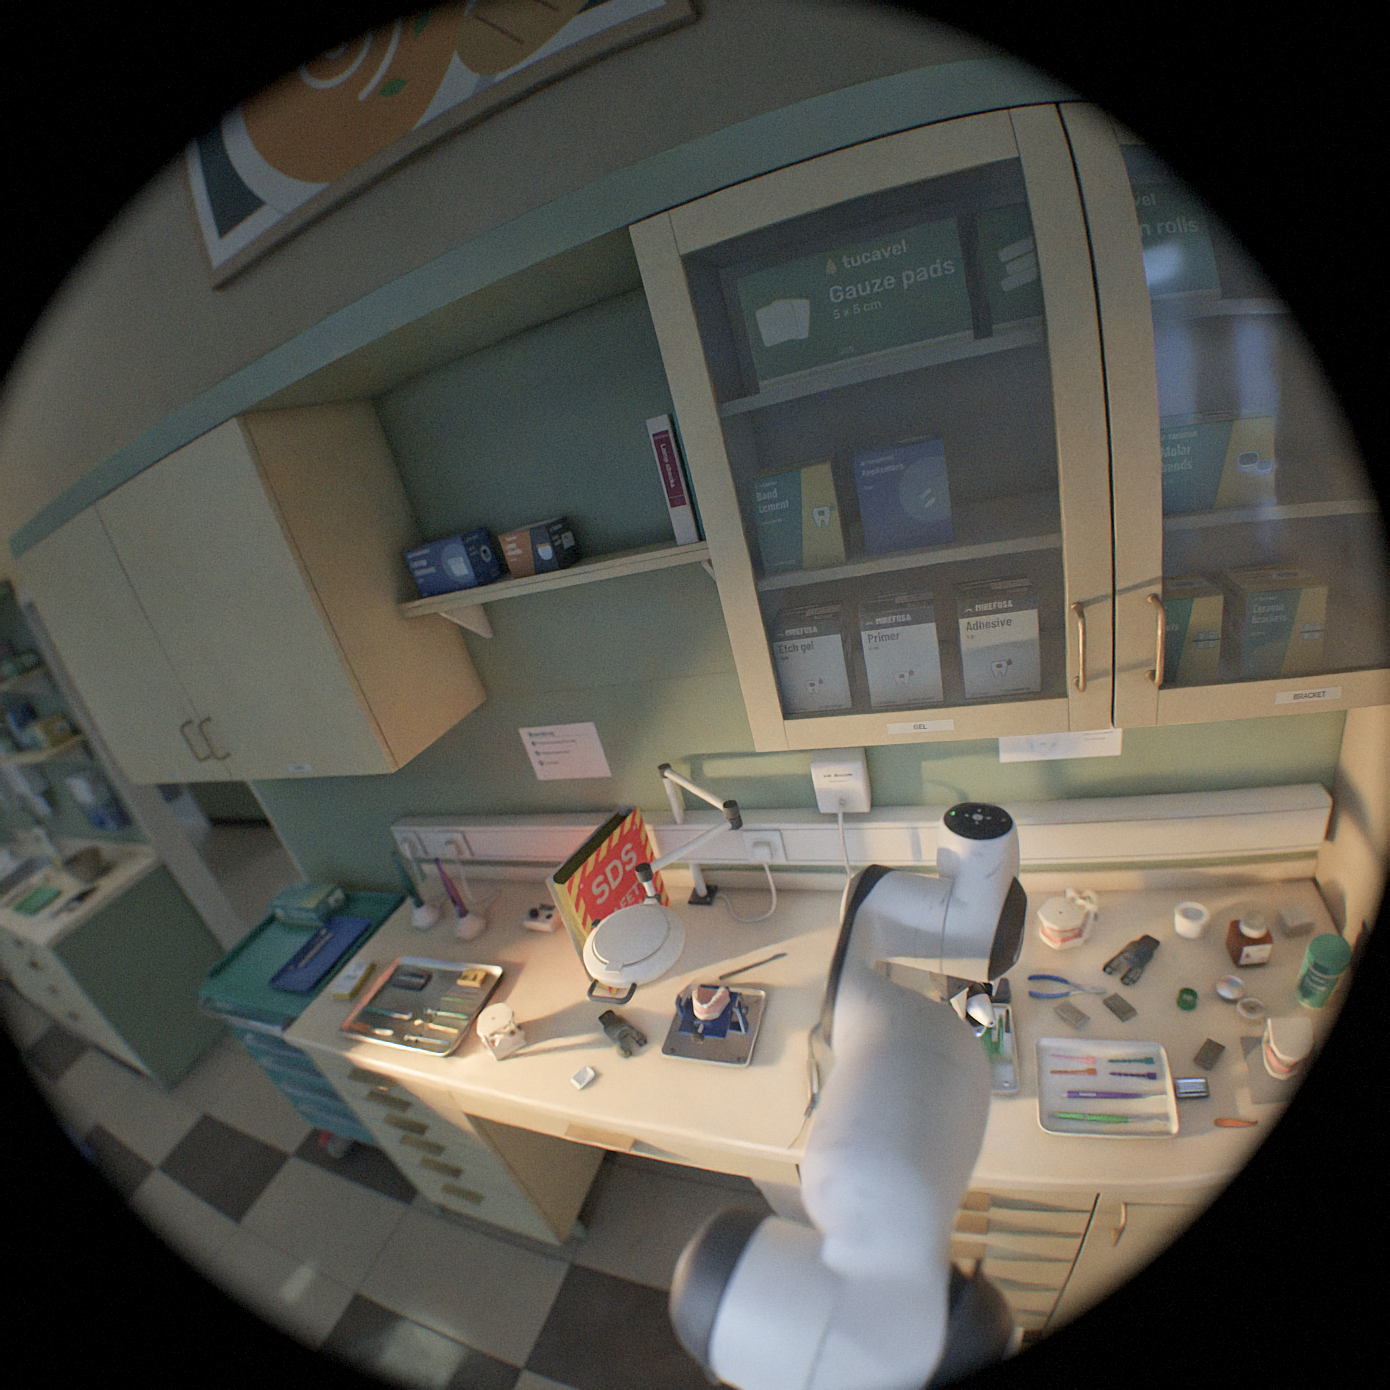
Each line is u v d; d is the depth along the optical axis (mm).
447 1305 1534
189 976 2667
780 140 597
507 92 897
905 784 1265
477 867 1823
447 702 1405
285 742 1329
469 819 1716
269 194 1093
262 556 1104
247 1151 2134
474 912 1645
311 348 883
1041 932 1158
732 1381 327
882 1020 447
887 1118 359
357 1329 1477
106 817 2509
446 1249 1693
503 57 869
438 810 1781
